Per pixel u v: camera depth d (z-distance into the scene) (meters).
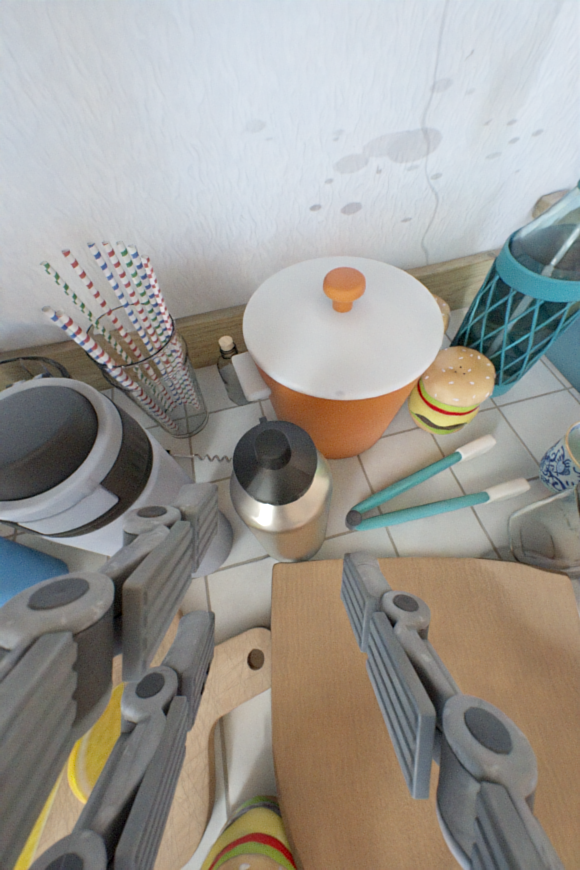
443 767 0.065
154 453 0.178
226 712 0.264
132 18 0.222
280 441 0.170
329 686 0.274
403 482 0.346
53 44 0.223
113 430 0.142
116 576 0.063
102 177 0.279
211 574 0.330
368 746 0.259
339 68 0.264
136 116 0.256
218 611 0.313
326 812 0.234
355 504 0.360
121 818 0.073
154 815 0.074
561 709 0.269
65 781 0.250
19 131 0.249
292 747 0.248
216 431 0.413
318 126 0.288
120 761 0.081
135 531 0.082
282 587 0.296
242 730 0.271
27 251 0.310
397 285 0.295
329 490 0.212
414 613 0.095
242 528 0.352
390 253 0.412
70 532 0.147
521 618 0.298
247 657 0.281
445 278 0.444
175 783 0.088
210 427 0.416
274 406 0.335
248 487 0.177
